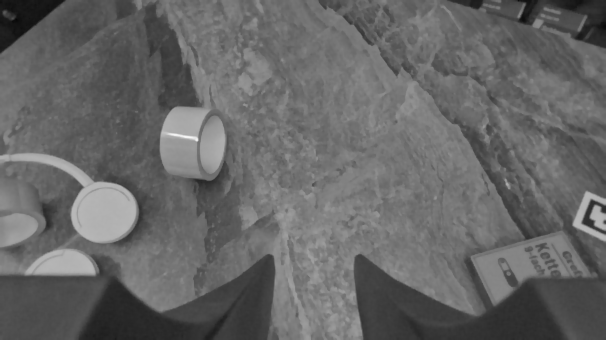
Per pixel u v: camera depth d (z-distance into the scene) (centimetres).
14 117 59.2
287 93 54.4
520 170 44.7
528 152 45.6
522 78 50.5
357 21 59.2
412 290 9.4
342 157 48.5
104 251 46.7
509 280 37.1
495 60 52.4
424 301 8.5
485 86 50.7
